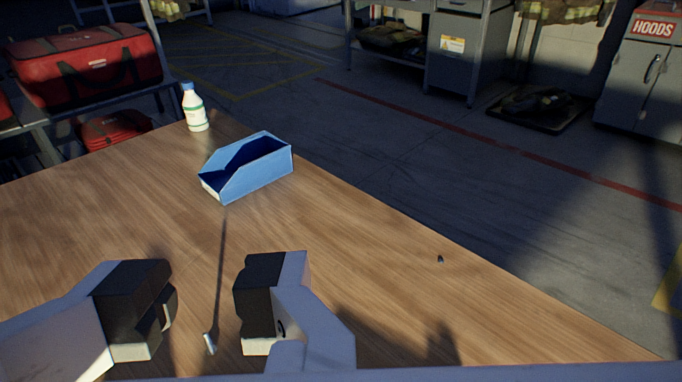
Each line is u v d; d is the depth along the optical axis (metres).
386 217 0.812
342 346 0.063
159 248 0.764
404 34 3.559
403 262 0.711
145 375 0.560
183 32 5.277
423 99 3.305
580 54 3.116
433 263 0.706
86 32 2.391
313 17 5.688
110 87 2.328
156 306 0.095
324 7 6.171
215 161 0.920
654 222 2.012
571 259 1.833
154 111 3.309
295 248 0.749
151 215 0.846
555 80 3.329
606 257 1.836
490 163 2.496
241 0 6.237
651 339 1.504
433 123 2.955
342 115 3.123
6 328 0.073
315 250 0.743
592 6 2.320
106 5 4.563
